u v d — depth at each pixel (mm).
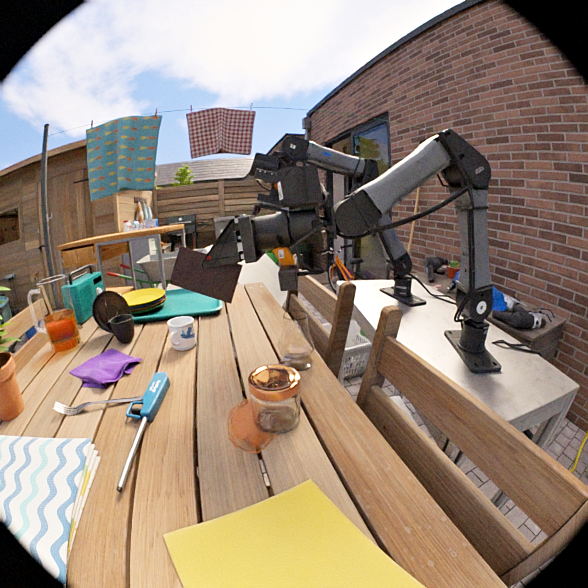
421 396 364
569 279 1022
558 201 1002
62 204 2765
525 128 1056
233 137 1618
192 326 626
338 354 666
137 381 487
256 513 240
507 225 1431
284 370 394
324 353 709
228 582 155
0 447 212
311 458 329
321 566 177
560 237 1045
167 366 549
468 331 501
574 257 969
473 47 1105
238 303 940
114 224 3126
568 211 950
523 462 185
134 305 799
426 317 725
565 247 1022
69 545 137
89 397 416
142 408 381
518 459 192
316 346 766
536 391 355
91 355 571
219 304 866
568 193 917
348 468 308
